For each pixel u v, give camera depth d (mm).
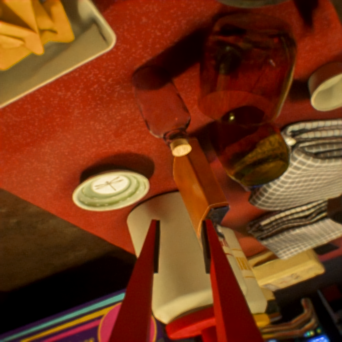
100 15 254
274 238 728
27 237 2457
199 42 343
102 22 257
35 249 2641
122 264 3380
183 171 459
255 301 658
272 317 1111
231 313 127
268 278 951
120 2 289
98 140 423
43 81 288
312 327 642
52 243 2633
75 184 486
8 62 268
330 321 8932
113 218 598
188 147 310
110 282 3729
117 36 315
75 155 435
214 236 174
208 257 161
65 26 275
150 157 480
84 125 396
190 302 478
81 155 438
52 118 375
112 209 571
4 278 2930
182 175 466
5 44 252
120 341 115
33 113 362
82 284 3552
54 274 3142
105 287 3824
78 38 292
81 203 491
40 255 2748
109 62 335
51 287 3393
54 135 397
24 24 234
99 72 342
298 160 467
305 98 461
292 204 572
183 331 487
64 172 458
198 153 445
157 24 315
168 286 494
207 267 163
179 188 503
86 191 489
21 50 268
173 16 313
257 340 116
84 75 340
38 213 2238
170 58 350
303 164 469
